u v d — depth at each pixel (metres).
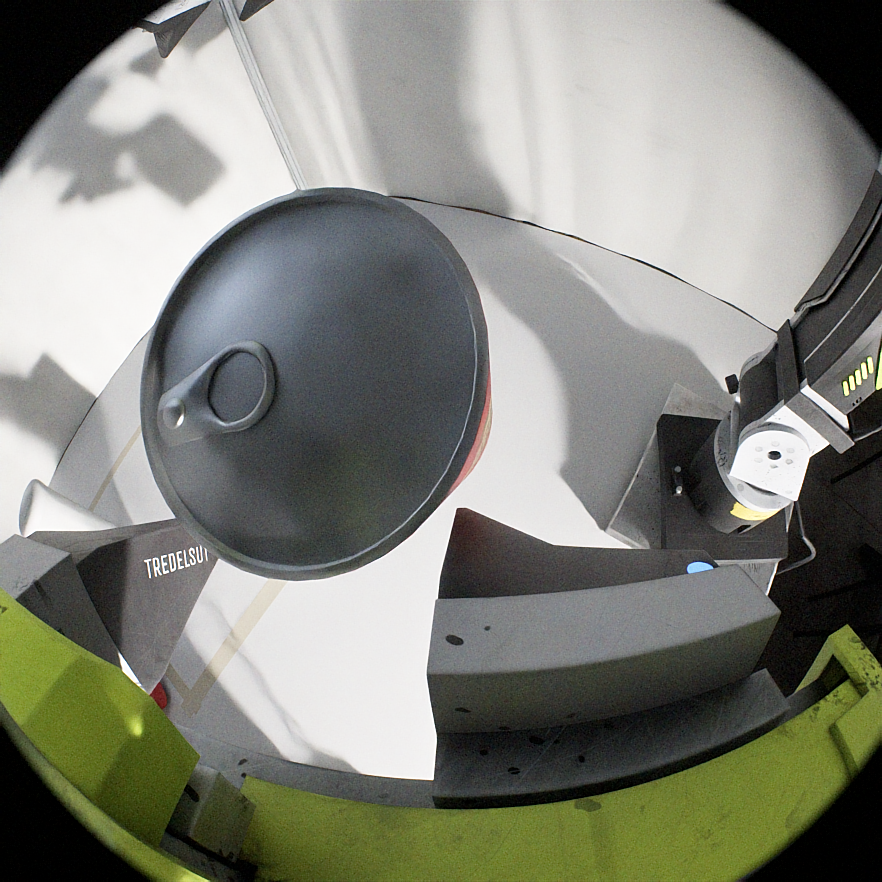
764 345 0.398
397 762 0.273
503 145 0.455
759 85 0.146
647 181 0.377
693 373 0.398
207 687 0.321
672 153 0.317
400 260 0.075
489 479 0.384
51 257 0.357
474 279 0.516
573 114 0.351
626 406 0.394
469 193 0.581
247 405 0.079
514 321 0.469
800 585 0.825
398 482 0.075
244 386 0.079
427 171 0.575
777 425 0.180
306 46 0.377
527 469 0.382
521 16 0.234
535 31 0.251
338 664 0.324
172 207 0.544
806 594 0.804
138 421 0.524
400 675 0.313
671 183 0.356
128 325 0.603
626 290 0.469
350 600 0.351
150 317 0.640
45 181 0.238
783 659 0.738
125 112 0.298
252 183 0.668
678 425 0.341
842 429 0.140
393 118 0.497
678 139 0.294
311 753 0.283
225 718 0.304
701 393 0.385
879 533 0.769
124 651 0.053
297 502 0.078
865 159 0.095
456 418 0.074
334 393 0.077
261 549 0.079
